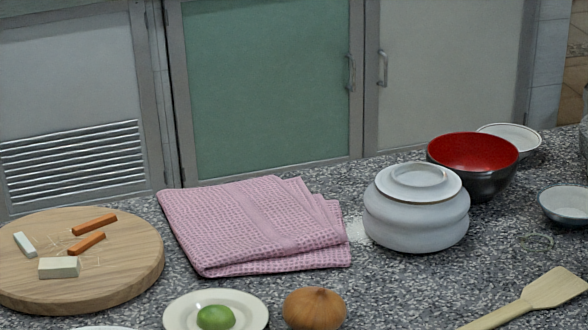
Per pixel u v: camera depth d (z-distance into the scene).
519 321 1.341
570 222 1.471
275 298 1.404
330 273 1.442
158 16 2.533
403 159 1.673
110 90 2.632
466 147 1.600
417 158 1.674
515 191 1.586
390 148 3.001
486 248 1.471
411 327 1.343
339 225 1.515
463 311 1.363
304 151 2.930
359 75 2.789
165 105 2.722
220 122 2.789
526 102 3.027
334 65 2.753
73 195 2.825
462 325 1.341
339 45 2.712
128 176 2.823
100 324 1.378
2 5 2.358
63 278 1.409
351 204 1.575
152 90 2.658
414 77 2.846
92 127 2.686
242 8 2.562
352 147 2.956
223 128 2.805
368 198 1.453
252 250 1.438
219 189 1.604
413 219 1.411
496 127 1.684
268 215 1.525
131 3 2.468
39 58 2.514
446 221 1.415
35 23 2.439
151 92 2.662
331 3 2.615
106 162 2.778
